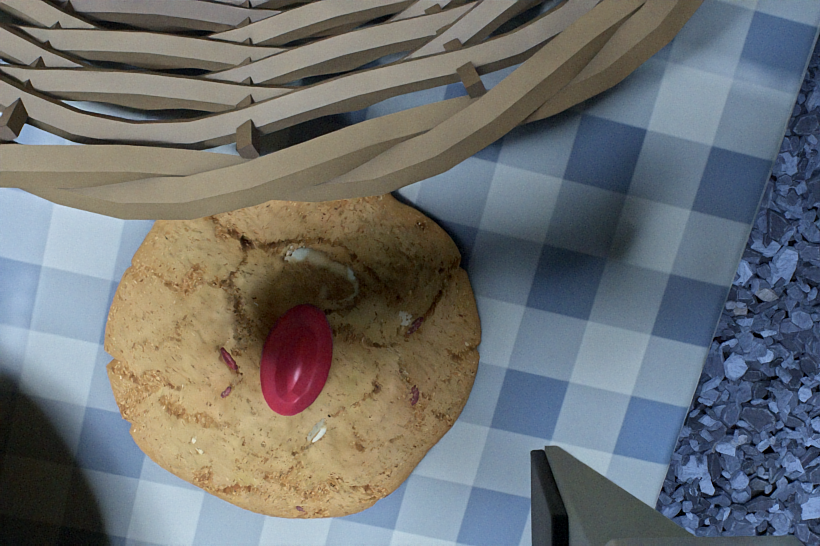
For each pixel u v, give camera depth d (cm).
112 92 24.3
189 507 33.9
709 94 31.8
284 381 31.0
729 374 115.5
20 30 25.2
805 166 111.1
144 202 23.1
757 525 120.1
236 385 31.2
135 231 31.7
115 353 31.6
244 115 24.0
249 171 23.0
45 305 32.0
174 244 30.7
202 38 25.7
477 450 34.0
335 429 31.9
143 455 33.3
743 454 119.0
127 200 23.2
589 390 33.8
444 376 32.0
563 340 33.3
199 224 30.6
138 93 24.4
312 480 32.4
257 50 25.6
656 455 34.4
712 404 117.8
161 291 30.9
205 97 24.5
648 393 33.9
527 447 34.1
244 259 30.6
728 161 32.3
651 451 34.4
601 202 32.4
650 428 34.2
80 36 25.3
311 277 30.7
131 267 31.4
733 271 33.2
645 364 33.7
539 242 32.5
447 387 32.2
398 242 31.0
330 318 31.0
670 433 34.3
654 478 34.6
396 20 25.3
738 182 32.5
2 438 32.9
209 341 30.9
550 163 32.0
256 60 25.4
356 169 23.5
